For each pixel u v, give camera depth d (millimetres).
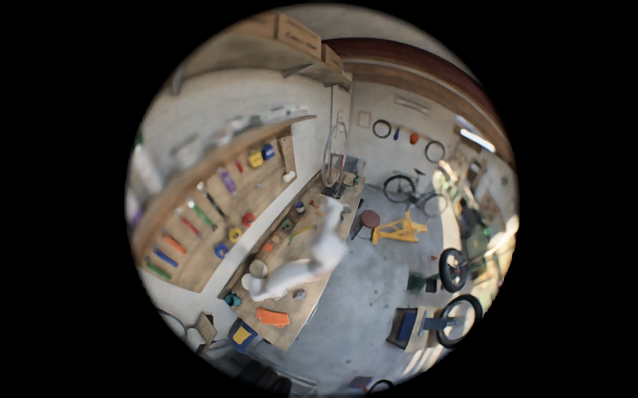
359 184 1425
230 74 197
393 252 1624
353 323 927
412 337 374
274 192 828
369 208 2320
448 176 2521
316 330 874
